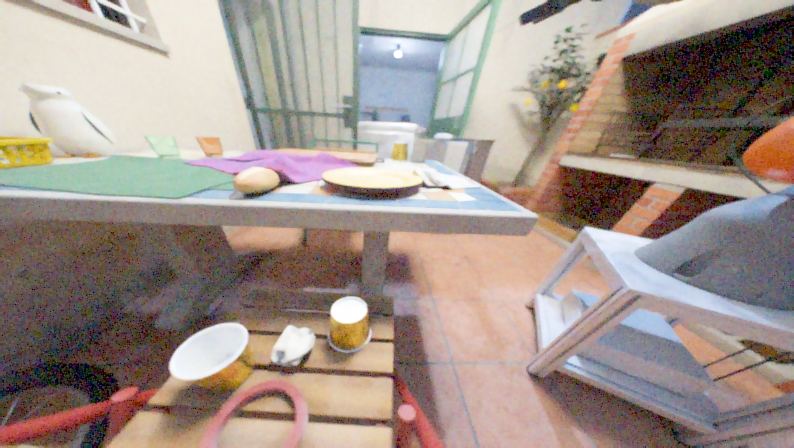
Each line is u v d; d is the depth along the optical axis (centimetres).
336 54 132.2
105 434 46.9
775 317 36.9
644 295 41.7
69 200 31.2
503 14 194.7
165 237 68.8
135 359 65.2
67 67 63.7
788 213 37.4
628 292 43.0
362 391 29.9
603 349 57.7
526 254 139.4
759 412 43.9
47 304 63.0
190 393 28.5
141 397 29.6
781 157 34.5
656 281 44.9
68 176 39.3
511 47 208.8
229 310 84.2
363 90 469.2
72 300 68.2
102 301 75.9
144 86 84.6
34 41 57.4
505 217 35.2
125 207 32.1
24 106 56.5
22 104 56.2
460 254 134.5
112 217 33.1
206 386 26.5
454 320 86.1
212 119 119.8
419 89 470.9
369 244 72.9
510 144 264.8
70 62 64.2
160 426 25.3
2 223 54.4
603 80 128.7
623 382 55.9
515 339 79.5
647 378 55.7
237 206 32.6
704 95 127.3
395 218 34.7
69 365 43.3
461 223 35.6
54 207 31.8
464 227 36.2
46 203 31.4
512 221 35.7
